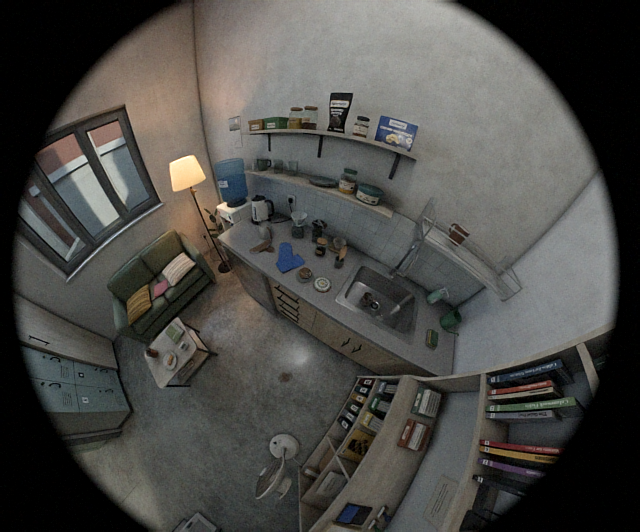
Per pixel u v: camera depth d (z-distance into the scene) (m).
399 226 0.768
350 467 0.400
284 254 0.943
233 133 0.865
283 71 0.379
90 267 0.470
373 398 0.765
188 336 0.907
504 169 0.231
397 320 0.917
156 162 0.753
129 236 0.838
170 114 0.547
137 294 0.872
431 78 0.178
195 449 0.523
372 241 0.952
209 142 1.069
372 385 0.881
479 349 0.442
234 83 0.487
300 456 0.704
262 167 0.861
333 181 0.764
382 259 0.996
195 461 0.439
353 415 0.775
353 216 0.910
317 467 0.598
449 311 0.752
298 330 1.510
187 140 0.892
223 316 1.472
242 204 1.161
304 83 0.419
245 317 1.513
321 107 0.508
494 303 0.467
